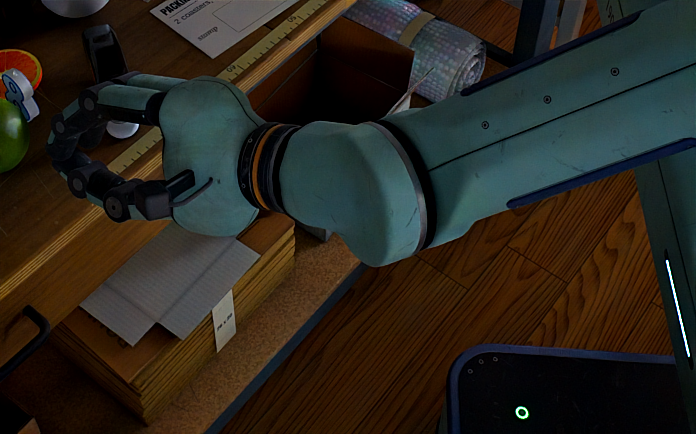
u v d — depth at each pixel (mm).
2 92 1014
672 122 497
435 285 1858
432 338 1780
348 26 1769
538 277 1865
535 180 546
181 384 1504
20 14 1084
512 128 542
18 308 936
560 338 1773
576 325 1791
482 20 2380
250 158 660
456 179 569
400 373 1733
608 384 1438
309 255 1681
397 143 600
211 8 1107
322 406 1693
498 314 1811
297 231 1717
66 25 1094
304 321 1602
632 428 1390
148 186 653
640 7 898
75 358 1519
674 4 504
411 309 1823
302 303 1615
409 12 1896
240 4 1110
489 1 2429
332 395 1707
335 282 1642
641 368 1454
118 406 1496
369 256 615
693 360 687
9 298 918
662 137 505
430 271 1880
